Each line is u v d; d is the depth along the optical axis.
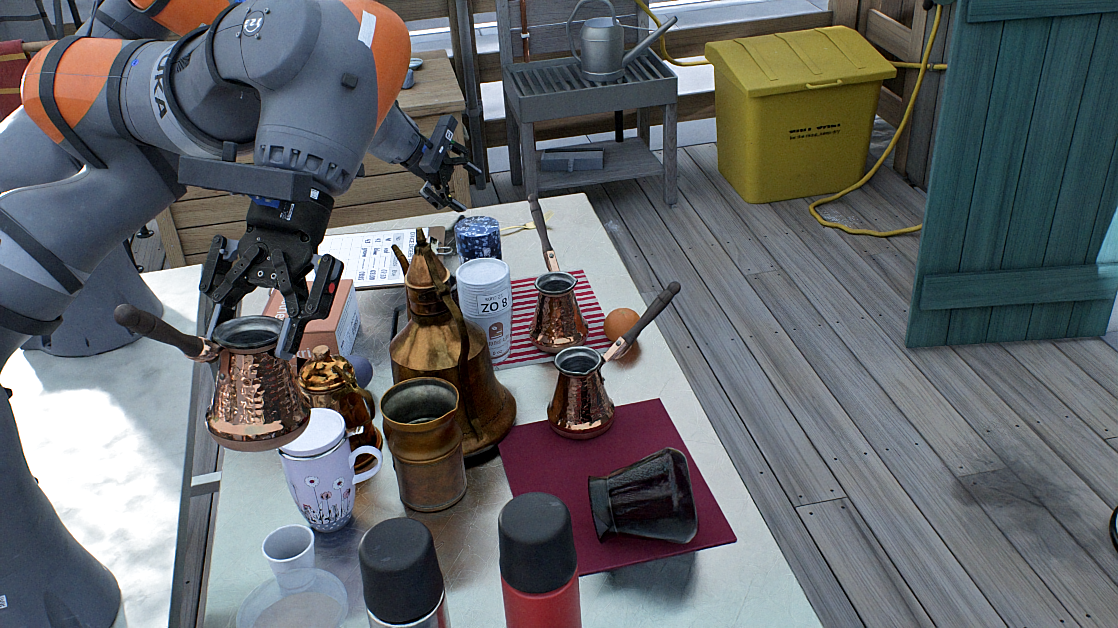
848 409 2.842
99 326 1.961
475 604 1.199
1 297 1.175
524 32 3.899
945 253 2.881
